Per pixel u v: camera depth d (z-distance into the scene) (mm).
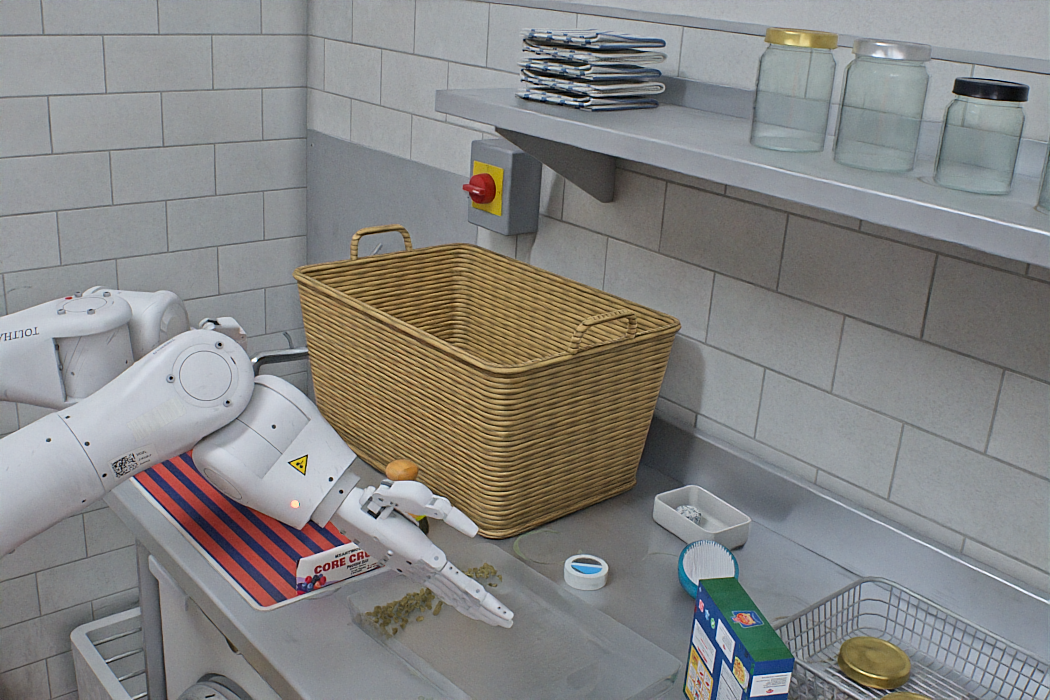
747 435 1405
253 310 2190
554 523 1359
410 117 1861
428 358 1289
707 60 1346
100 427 845
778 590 1244
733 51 1313
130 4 1847
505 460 1258
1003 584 1139
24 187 1826
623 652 1112
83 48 1819
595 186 1490
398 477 1270
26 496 809
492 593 1200
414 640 1104
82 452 834
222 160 2047
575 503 1384
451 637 1117
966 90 928
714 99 1343
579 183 1468
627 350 1326
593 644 1122
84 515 2084
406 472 1272
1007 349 1111
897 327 1207
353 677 1045
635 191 1482
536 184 1622
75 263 1924
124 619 2150
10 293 1865
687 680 1042
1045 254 817
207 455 889
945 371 1170
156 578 1551
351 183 2044
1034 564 1128
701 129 1198
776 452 1372
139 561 1525
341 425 1508
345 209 2077
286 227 2181
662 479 1495
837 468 1304
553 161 1425
